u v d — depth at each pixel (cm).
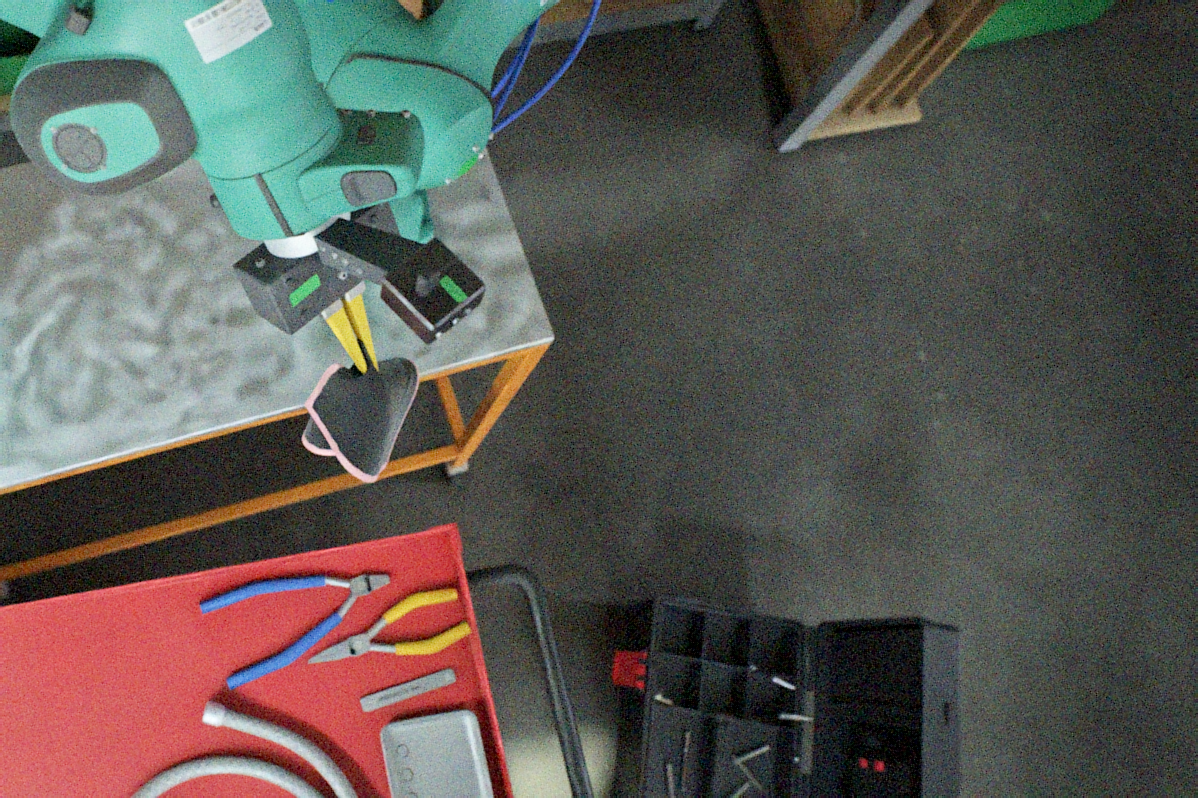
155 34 52.4
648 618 174.0
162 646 103.9
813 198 209.5
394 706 101.9
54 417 114.3
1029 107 214.5
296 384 114.9
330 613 104.6
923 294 203.2
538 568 189.4
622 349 201.0
